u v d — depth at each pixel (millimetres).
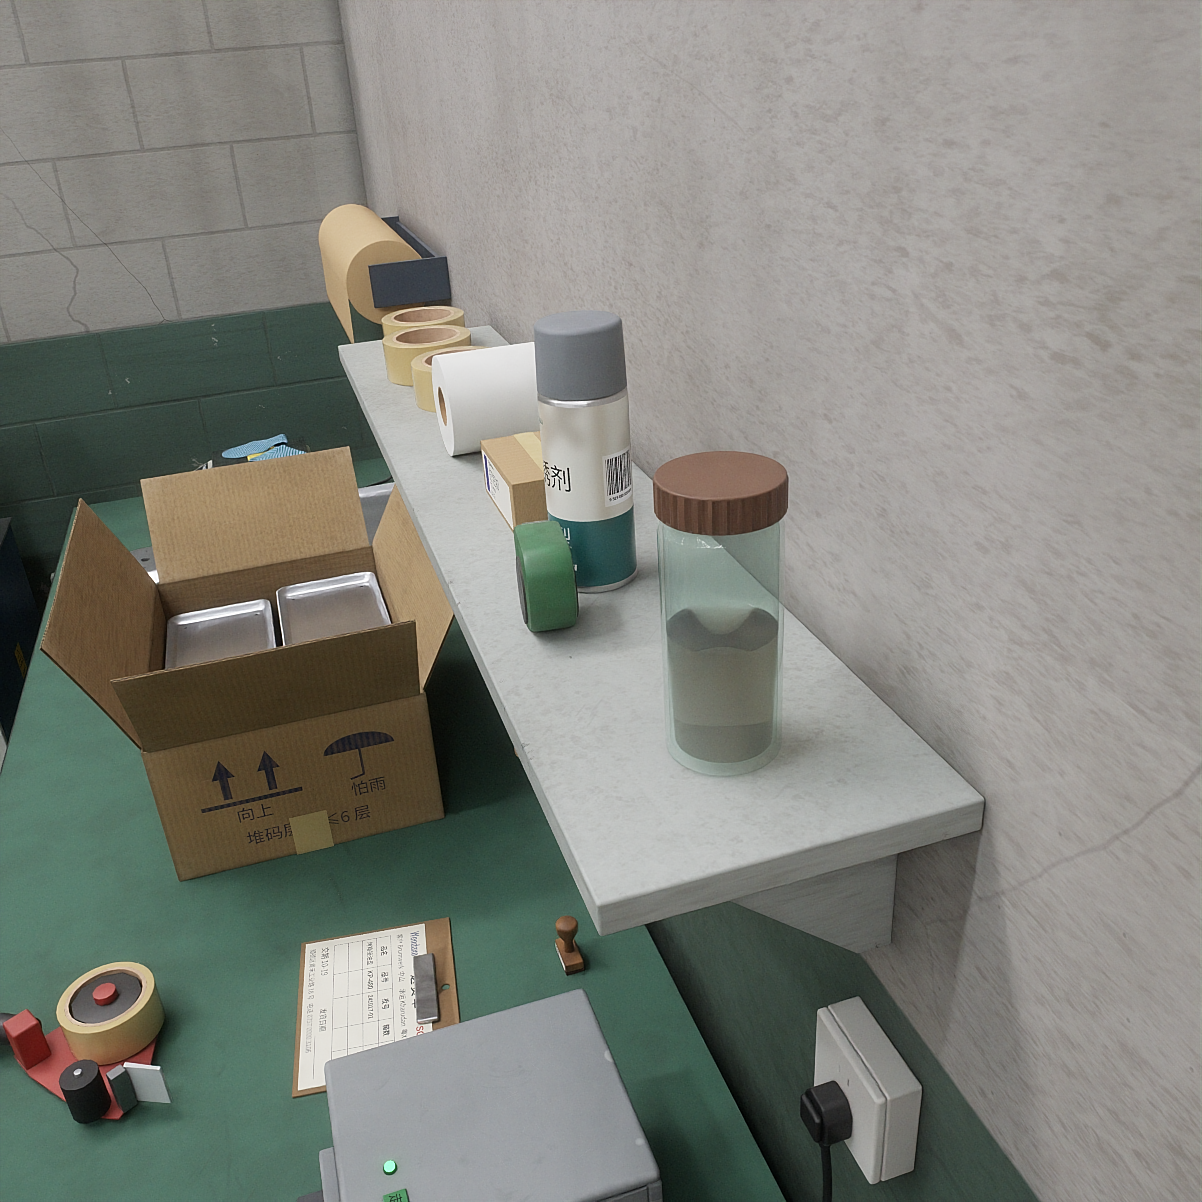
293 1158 1075
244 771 1405
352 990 1256
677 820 602
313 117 2706
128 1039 1171
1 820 1582
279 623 1869
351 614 1758
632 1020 1201
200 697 1289
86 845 1521
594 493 810
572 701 713
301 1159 1073
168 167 2655
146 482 1798
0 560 2628
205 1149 1089
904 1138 760
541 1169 851
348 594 1823
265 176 2728
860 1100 759
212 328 2836
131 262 2715
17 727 1801
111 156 2608
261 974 1292
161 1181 1060
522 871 1424
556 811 615
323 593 1832
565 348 764
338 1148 878
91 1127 1118
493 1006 1229
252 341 2879
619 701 710
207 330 2834
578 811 614
